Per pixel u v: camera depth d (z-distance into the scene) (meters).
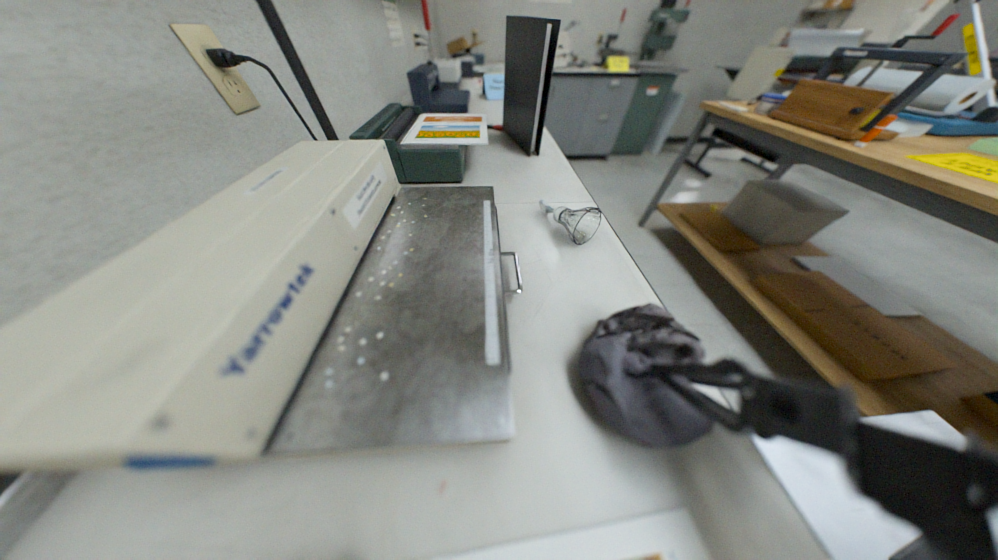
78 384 0.116
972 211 0.622
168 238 0.195
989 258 1.758
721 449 0.219
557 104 2.441
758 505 0.193
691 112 3.171
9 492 0.172
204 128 0.373
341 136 0.730
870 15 5.186
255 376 0.158
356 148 0.344
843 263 1.352
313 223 0.215
